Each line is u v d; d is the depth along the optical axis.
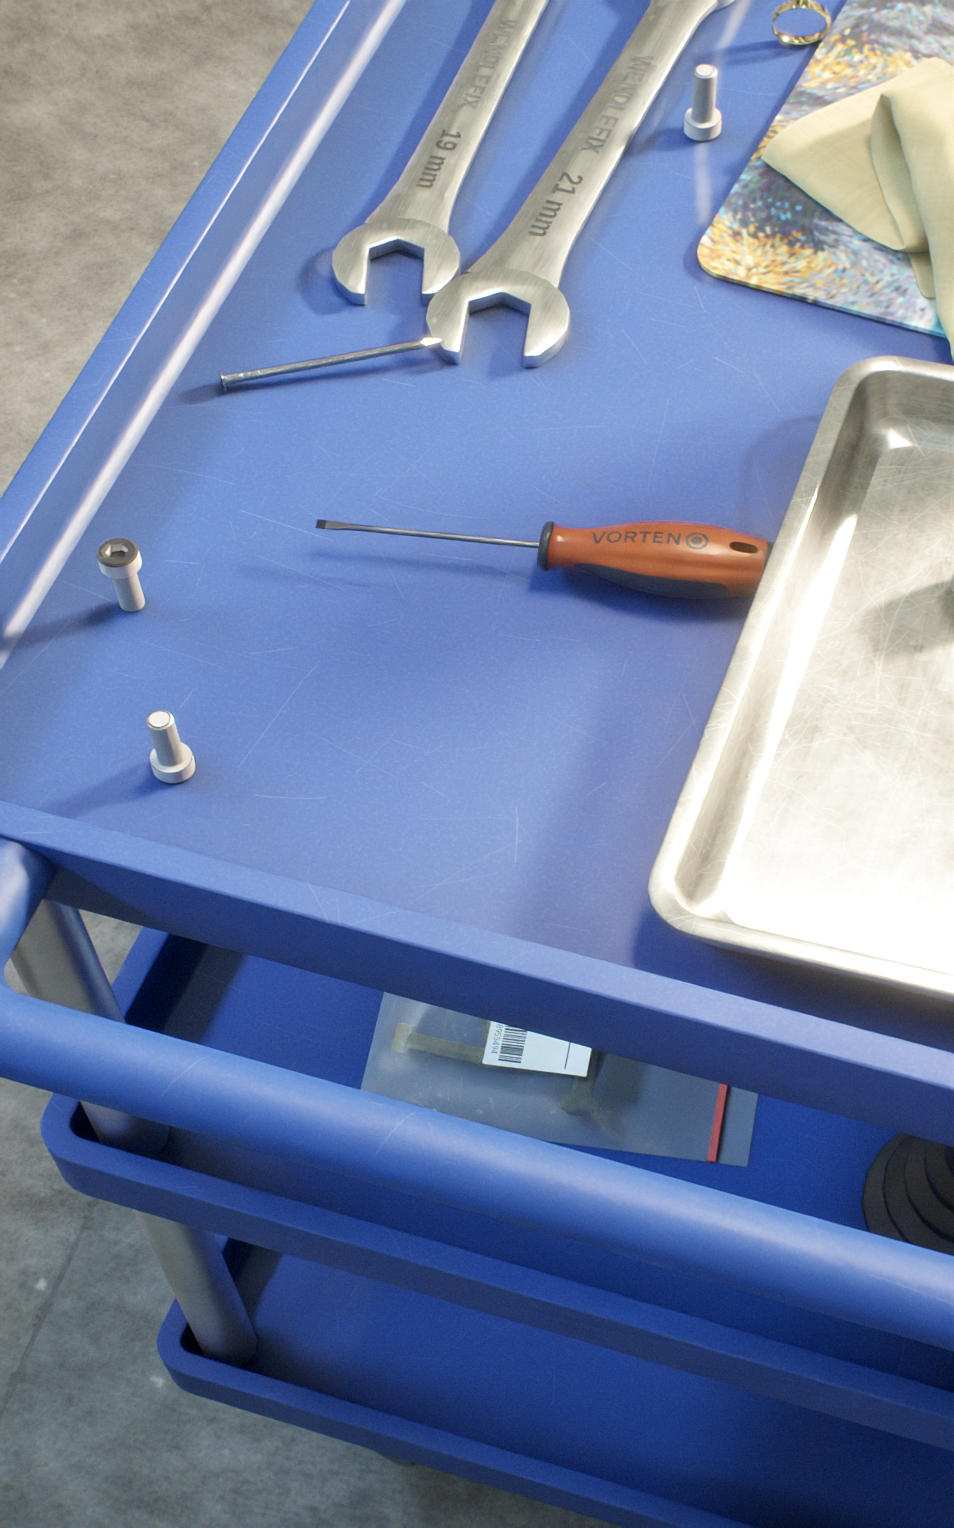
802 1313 1.072
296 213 0.974
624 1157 1.112
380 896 0.814
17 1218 1.634
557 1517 1.520
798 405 0.915
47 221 2.098
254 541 0.891
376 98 1.005
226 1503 1.532
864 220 0.950
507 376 0.927
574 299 0.946
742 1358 1.033
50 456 0.877
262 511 0.898
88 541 0.894
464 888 0.815
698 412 0.915
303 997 1.160
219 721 0.852
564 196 0.963
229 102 2.164
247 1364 1.404
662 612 0.869
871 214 0.950
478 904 0.811
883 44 1.006
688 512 0.891
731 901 0.804
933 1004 0.787
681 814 0.792
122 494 0.905
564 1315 1.058
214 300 0.950
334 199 0.977
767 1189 1.102
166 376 0.931
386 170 0.984
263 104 0.964
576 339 0.935
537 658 0.861
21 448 1.971
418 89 1.007
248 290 0.954
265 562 0.886
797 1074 0.766
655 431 0.911
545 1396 1.389
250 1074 0.753
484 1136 0.741
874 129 0.958
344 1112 0.745
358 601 0.876
